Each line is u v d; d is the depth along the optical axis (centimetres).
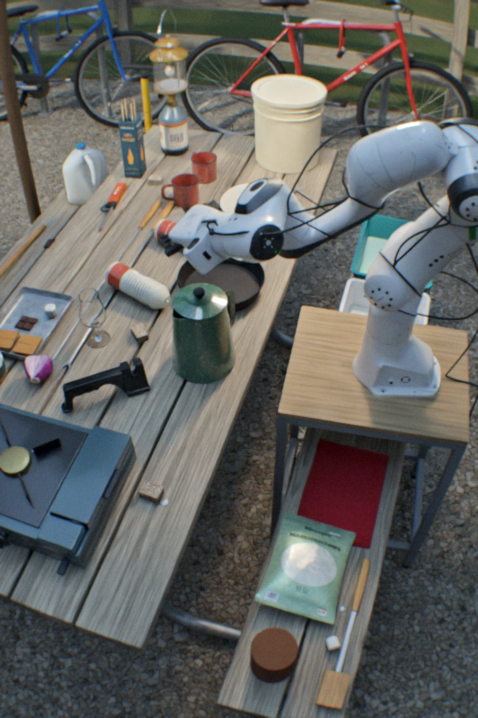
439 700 168.8
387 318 145.1
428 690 171.6
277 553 152.9
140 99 427.1
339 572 150.8
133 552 126.5
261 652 129.6
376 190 112.7
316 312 178.1
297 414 154.9
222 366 154.2
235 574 201.1
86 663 179.9
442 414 154.1
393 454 178.0
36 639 184.4
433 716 165.2
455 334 172.1
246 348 163.3
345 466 175.0
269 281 180.1
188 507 133.5
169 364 160.0
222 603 194.4
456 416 153.6
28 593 119.7
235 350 162.9
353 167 111.6
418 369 154.3
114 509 133.1
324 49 397.1
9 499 125.0
